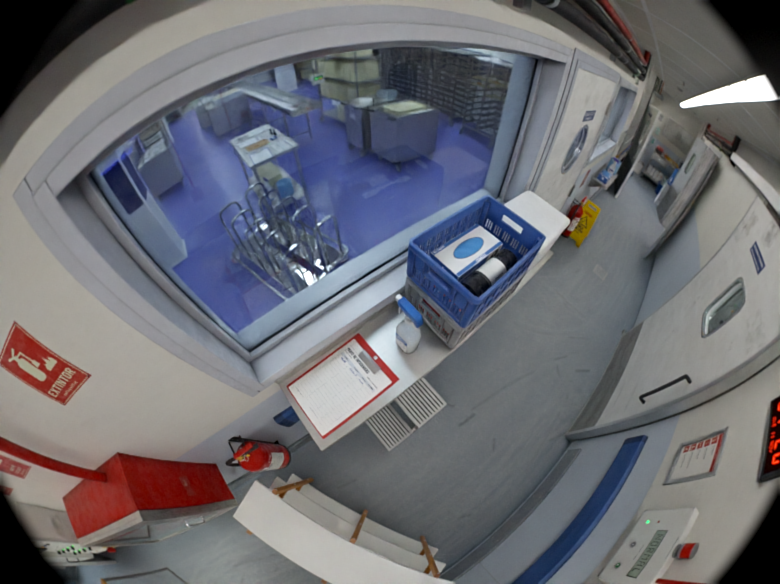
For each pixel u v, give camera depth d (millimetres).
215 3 125
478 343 2298
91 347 282
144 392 448
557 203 1770
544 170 1113
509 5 318
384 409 1800
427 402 1620
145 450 558
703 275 1091
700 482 310
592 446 1397
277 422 1061
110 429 397
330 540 942
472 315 720
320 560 871
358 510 1567
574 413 1897
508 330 2359
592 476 1103
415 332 818
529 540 1014
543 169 1095
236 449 1052
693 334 934
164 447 630
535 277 2689
